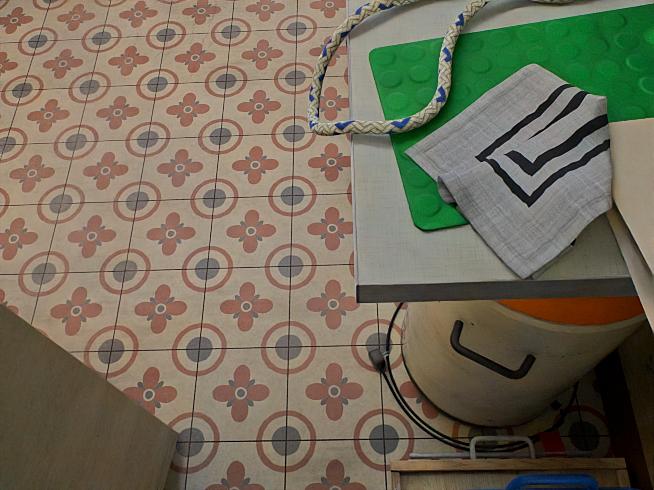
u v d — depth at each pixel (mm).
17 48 1818
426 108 465
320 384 1270
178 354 1320
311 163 1549
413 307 995
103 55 1783
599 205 393
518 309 686
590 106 430
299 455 1203
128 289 1404
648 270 398
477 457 1126
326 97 1654
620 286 413
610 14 517
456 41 512
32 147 1628
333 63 1714
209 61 1746
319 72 528
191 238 1461
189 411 1258
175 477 1197
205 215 1491
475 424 1147
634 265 400
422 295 426
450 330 852
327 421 1232
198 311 1367
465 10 516
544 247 404
